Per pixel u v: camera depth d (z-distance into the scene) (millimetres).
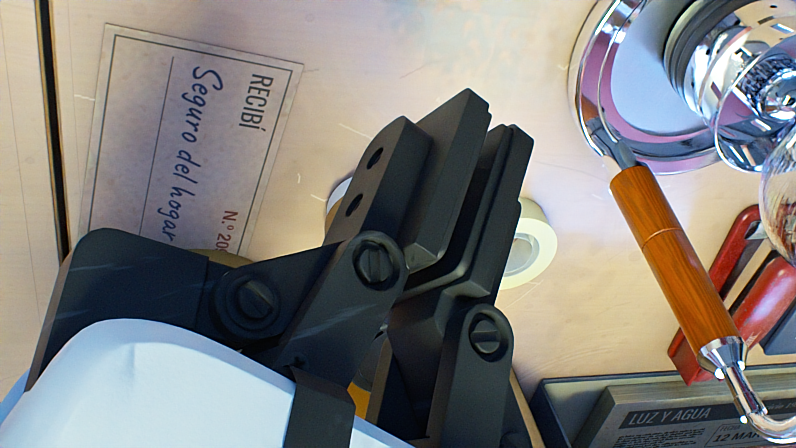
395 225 138
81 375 90
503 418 138
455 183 138
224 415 97
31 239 370
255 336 116
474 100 147
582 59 355
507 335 138
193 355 98
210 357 99
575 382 554
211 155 359
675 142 413
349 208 146
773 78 325
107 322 97
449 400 126
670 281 332
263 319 117
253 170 370
